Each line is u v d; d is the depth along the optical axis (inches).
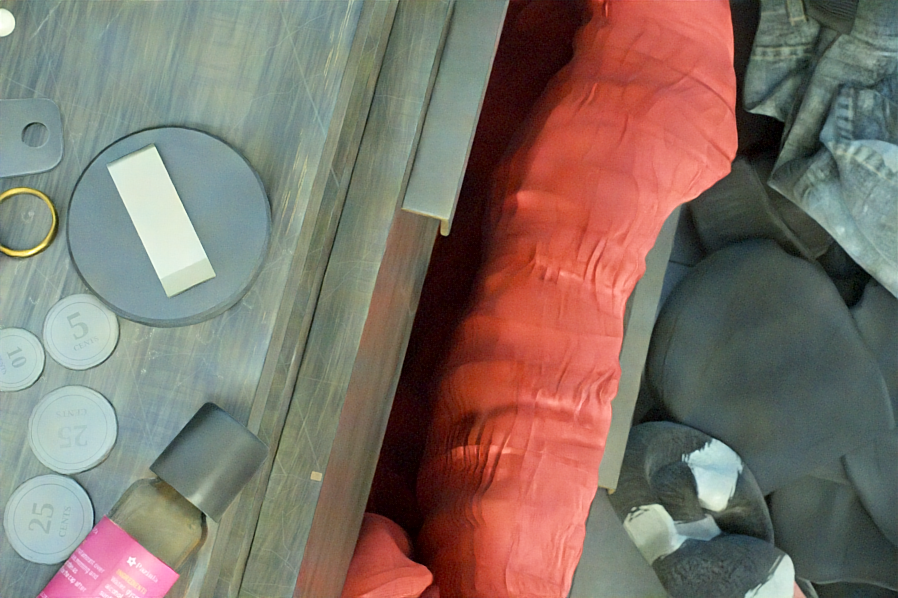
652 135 32.30
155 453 19.90
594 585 53.27
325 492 22.55
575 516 30.99
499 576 30.51
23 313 20.19
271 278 20.32
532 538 30.68
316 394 22.05
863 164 49.76
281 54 20.86
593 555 53.45
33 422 19.88
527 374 31.69
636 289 43.80
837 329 51.22
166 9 20.95
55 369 20.07
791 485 50.63
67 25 20.89
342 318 22.25
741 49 56.74
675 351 51.04
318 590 25.49
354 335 22.20
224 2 20.98
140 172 19.92
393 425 37.99
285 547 21.67
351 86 21.80
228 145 20.16
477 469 31.50
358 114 21.88
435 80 23.72
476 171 39.13
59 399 19.94
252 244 19.92
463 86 23.71
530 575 30.61
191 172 20.08
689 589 48.25
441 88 23.70
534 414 31.18
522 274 32.32
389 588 30.97
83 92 20.73
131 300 19.78
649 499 48.70
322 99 20.76
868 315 51.61
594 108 32.77
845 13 51.80
